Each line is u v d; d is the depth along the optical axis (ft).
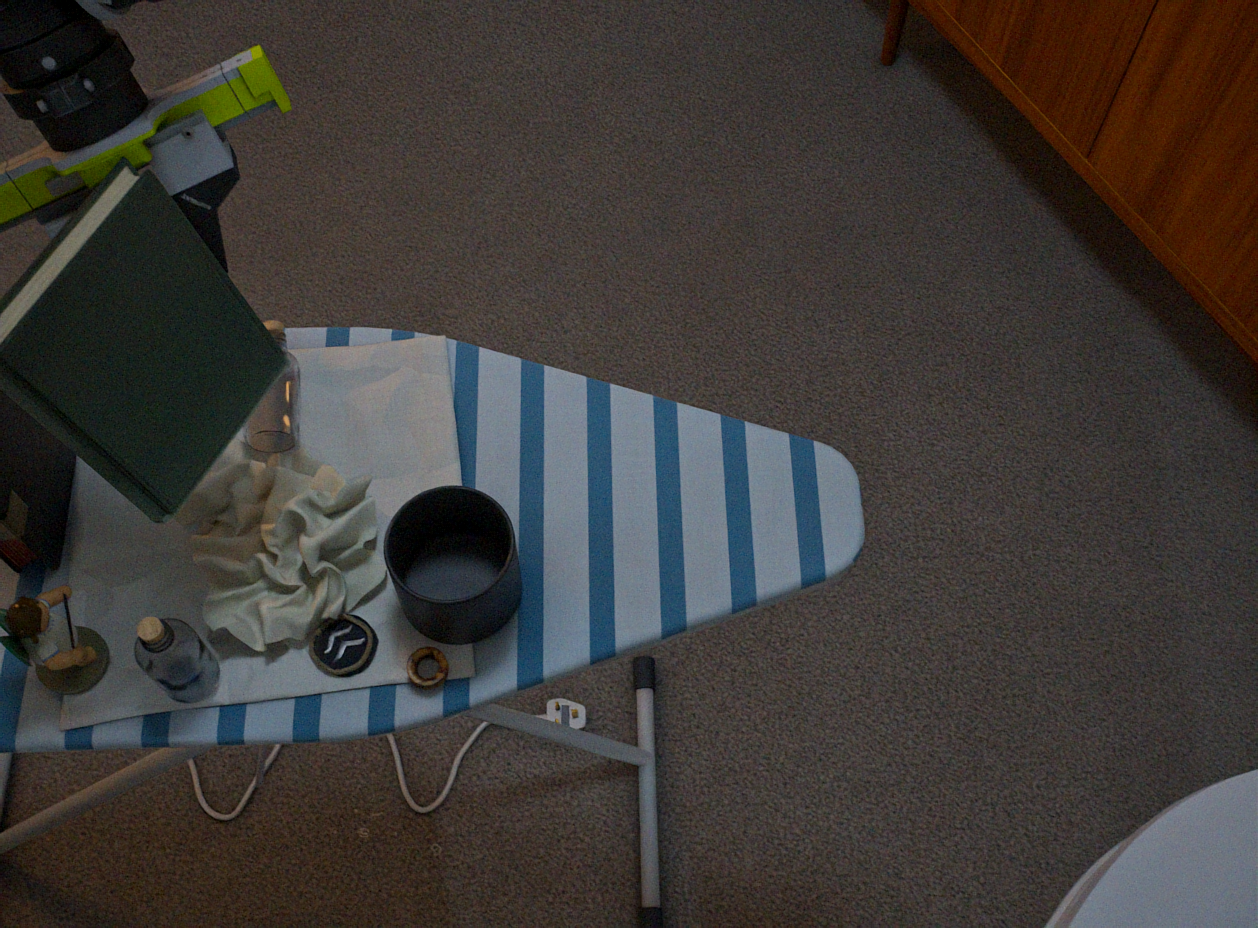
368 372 3.645
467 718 6.144
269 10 7.958
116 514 3.475
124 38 7.873
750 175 7.425
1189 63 5.485
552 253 7.220
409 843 5.912
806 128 7.559
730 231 7.269
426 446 3.550
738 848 5.888
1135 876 4.097
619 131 7.563
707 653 6.263
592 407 3.600
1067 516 6.541
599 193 7.384
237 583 3.383
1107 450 6.689
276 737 3.234
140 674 3.294
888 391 6.843
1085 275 7.126
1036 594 6.373
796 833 5.913
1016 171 7.417
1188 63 5.490
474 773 6.038
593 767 6.044
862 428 6.754
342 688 3.270
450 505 3.274
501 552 3.387
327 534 3.295
